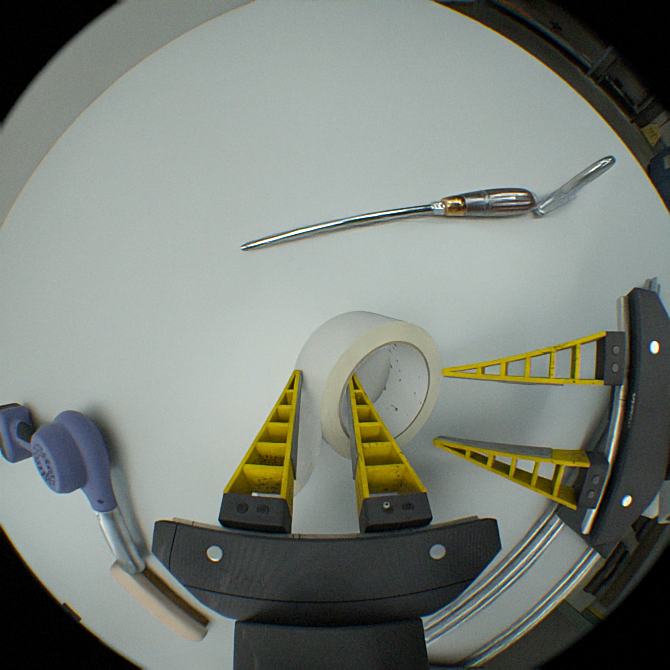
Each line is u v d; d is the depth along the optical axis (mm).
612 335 90
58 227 253
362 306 259
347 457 174
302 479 167
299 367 186
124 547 182
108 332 245
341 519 238
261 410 246
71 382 236
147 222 258
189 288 254
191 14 263
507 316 264
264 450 121
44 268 247
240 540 73
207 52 292
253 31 301
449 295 263
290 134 274
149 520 226
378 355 255
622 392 87
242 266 258
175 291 253
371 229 266
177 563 61
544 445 253
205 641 201
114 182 262
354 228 265
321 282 259
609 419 167
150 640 186
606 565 398
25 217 252
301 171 270
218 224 261
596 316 271
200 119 274
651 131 1188
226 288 255
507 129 293
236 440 242
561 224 281
